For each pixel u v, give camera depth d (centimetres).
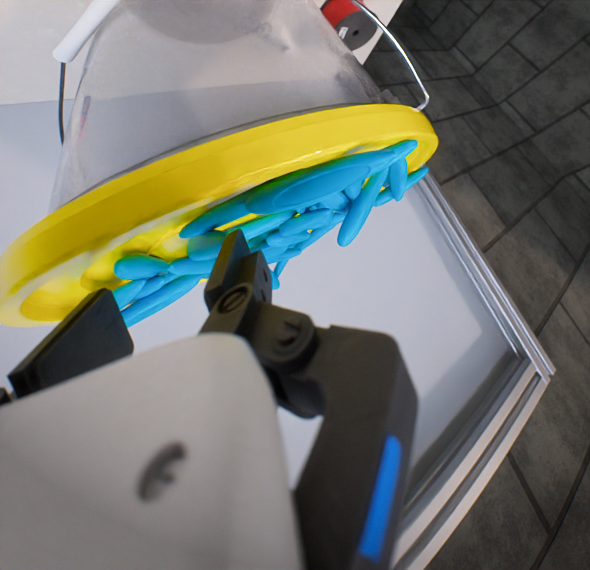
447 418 35.2
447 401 36.6
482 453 31.4
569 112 106.1
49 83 42.7
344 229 17.0
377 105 13.7
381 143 12.9
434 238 54.5
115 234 8.4
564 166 108.5
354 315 40.5
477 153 97.5
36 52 38.0
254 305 7.0
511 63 124.2
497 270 67.2
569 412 49.5
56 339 7.5
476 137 104.1
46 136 41.4
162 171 9.1
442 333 42.8
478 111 118.2
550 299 66.8
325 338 5.8
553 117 111.0
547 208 91.3
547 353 56.7
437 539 24.3
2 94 40.4
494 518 35.3
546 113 113.2
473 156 95.4
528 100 119.0
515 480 39.5
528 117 119.4
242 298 7.1
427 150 21.3
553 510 37.6
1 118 40.4
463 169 88.7
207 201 9.3
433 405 35.8
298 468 27.7
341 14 51.9
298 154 10.1
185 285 17.4
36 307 13.6
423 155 23.4
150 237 14.1
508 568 31.1
